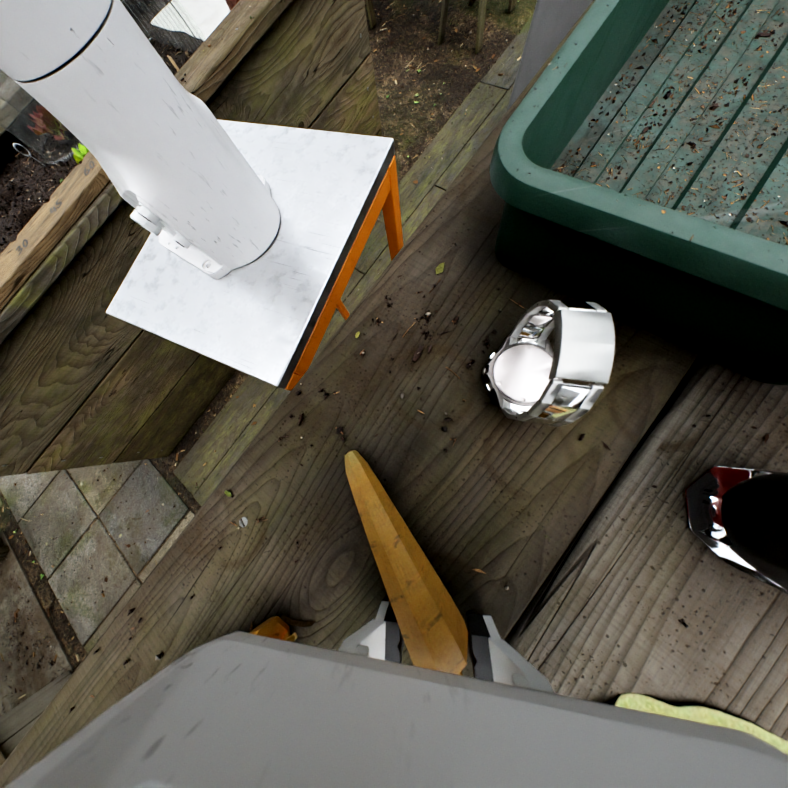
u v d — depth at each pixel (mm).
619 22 97
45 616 1042
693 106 125
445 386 124
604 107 137
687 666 89
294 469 131
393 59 1303
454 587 107
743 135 117
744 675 86
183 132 170
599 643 94
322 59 675
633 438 105
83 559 1064
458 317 129
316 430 133
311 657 66
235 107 592
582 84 103
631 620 94
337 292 268
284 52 604
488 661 81
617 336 114
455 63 1214
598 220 74
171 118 162
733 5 134
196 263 263
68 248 504
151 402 868
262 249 256
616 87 138
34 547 1124
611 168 129
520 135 82
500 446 114
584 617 97
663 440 103
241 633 76
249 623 120
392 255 421
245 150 298
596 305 75
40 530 1136
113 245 565
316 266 244
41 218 488
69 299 559
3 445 617
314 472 128
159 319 270
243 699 54
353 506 121
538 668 96
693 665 88
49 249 490
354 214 248
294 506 127
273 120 668
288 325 237
